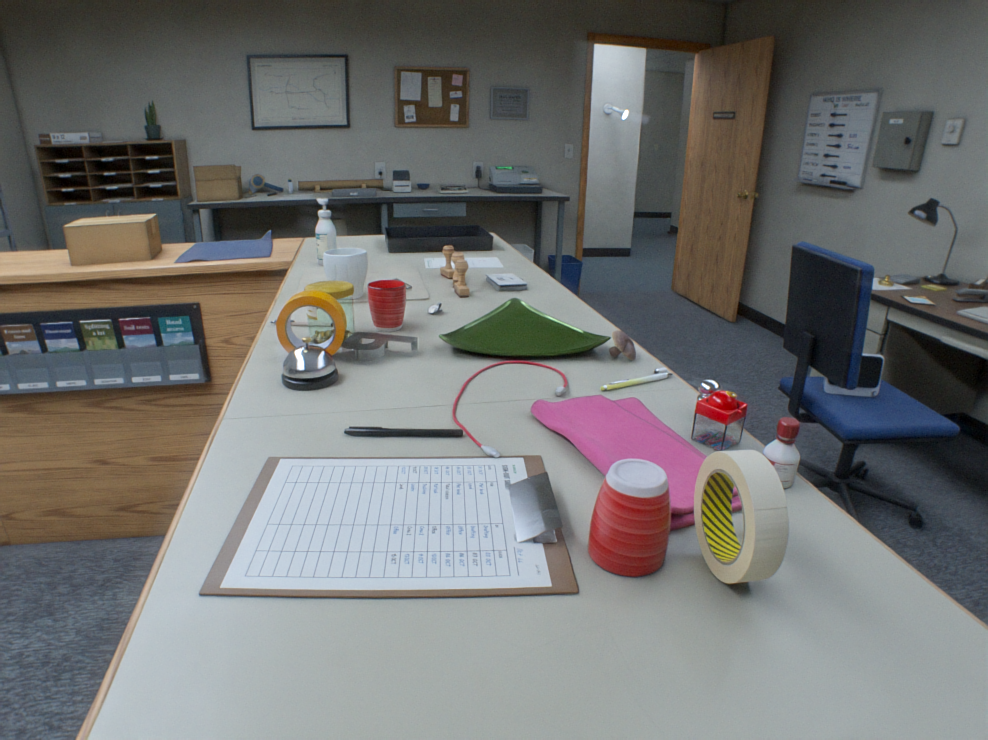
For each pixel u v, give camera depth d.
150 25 3.819
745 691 0.394
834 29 3.462
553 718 0.377
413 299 1.324
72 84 3.853
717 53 4.349
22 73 3.769
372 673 0.409
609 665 0.419
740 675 0.407
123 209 3.935
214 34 3.921
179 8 3.816
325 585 0.488
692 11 4.473
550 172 4.763
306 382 0.861
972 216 2.720
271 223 4.494
